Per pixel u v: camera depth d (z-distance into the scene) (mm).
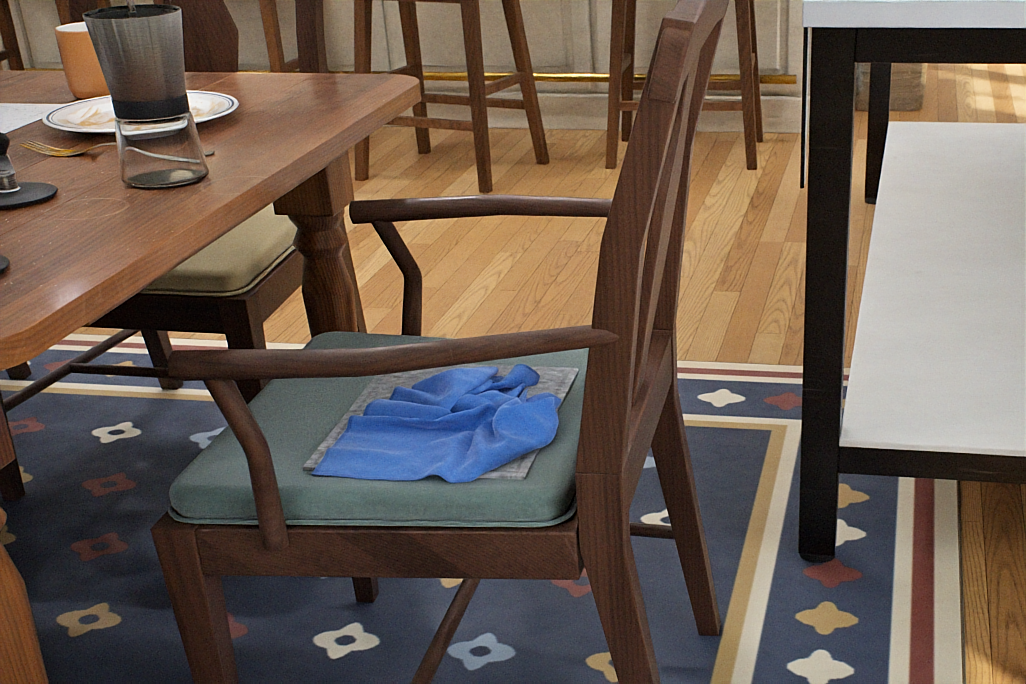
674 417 1691
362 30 3791
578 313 2959
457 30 4389
